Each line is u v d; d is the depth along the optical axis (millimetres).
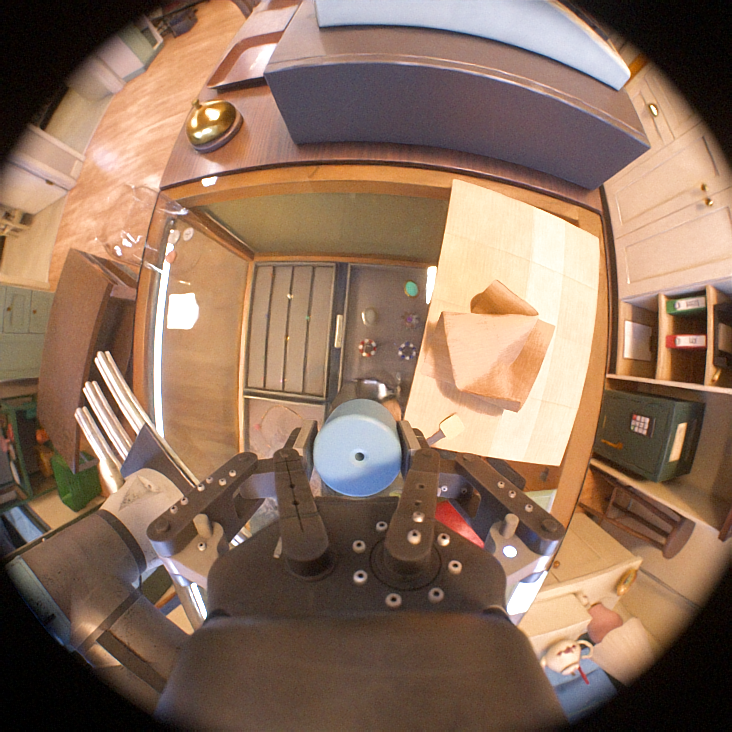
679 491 595
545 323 214
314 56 127
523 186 237
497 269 235
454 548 59
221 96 239
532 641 485
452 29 114
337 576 51
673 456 623
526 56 116
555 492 246
